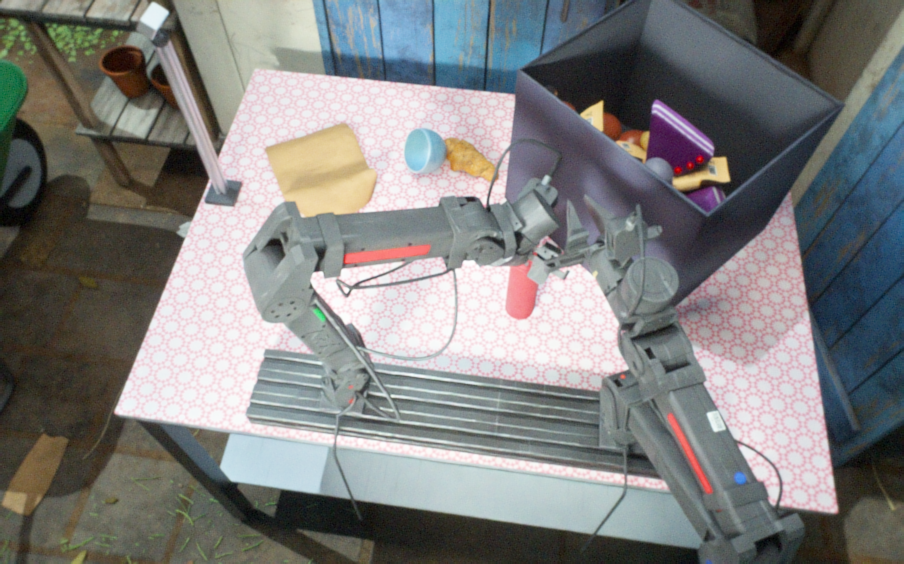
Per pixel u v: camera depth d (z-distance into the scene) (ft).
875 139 5.245
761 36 9.208
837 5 8.290
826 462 3.749
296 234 2.587
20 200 7.320
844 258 5.736
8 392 6.517
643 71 4.580
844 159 5.628
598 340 4.120
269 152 4.766
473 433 3.709
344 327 3.012
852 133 5.503
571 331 4.150
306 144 4.784
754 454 3.769
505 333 4.141
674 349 2.928
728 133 4.321
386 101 5.129
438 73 5.772
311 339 3.048
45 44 6.230
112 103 7.280
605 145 3.542
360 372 3.416
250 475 5.429
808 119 3.836
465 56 5.587
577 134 3.668
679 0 4.056
